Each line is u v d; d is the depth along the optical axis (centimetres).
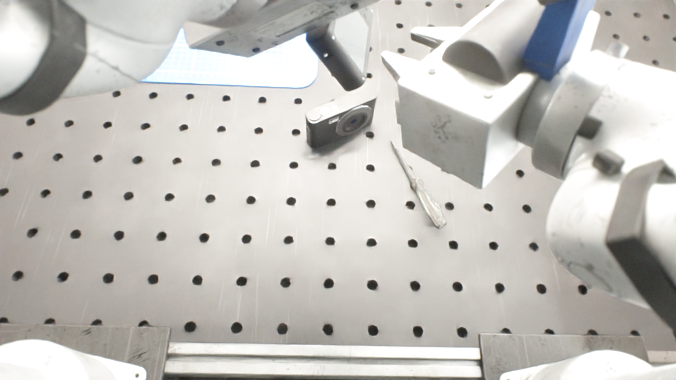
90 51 21.2
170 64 67.8
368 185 60.7
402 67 33.4
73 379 38.3
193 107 64.9
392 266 55.9
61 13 19.4
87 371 39.2
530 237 58.6
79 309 51.7
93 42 21.5
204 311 52.3
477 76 28.0
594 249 22.1
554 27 24.6
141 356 46.4
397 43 72.4
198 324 51.6
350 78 37.7
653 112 23.4
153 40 23.2
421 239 57.7
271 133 63.6
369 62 70.3
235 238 56.4
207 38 31.5
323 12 31.7
